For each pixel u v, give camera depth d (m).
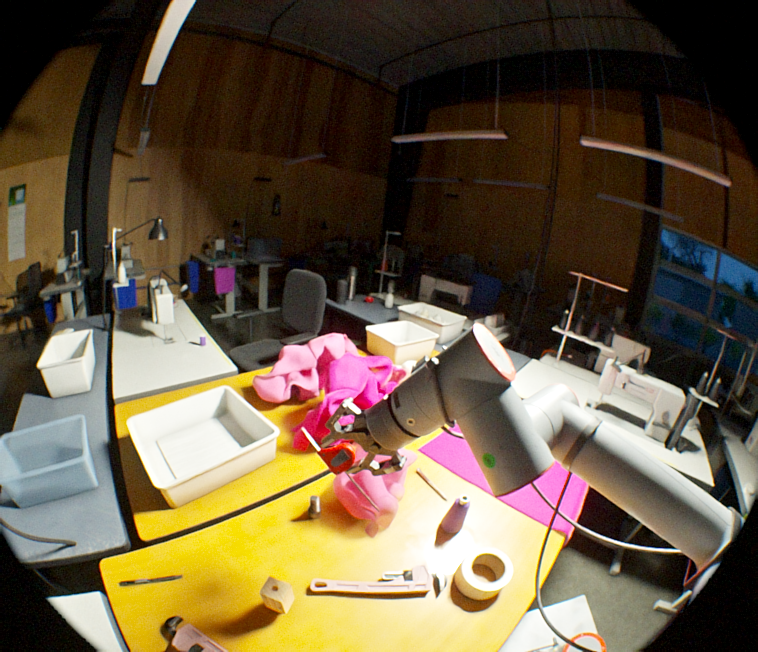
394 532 0.595
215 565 0.431
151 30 1.700
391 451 0.421
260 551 0.495
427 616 0.389
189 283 3.860
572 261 4.454
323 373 1.112
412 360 1.484
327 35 3.610
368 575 0.481
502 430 0.282
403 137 2.548
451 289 2.359
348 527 0.598
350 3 2.735
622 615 0.581
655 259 3.252
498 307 5.685
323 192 5.538
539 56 3.382
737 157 1.386
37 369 0.800
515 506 0.665
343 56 4.377
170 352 1.201
